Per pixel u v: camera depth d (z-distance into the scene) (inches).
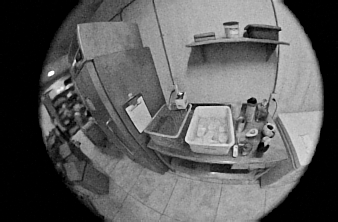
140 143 30.82
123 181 43.83
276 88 26.91
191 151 26.94
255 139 23.56
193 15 24.78
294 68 19.10
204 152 24.50
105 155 64.45
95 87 17.10
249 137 25.07
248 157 19.72
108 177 44.19
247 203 21.77
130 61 26.84
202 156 24.59
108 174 47.45
